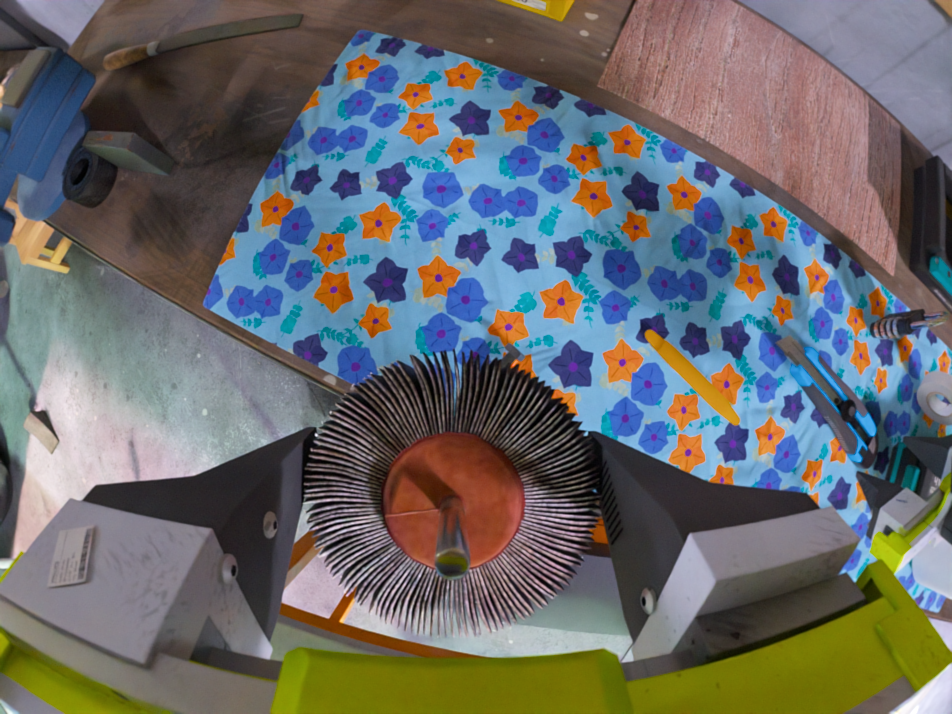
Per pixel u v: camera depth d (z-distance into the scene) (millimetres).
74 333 1291
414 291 367
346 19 382
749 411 359
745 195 367
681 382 361
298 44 382
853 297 362
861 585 62
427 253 368
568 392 362
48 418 1276
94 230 377
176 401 1274
